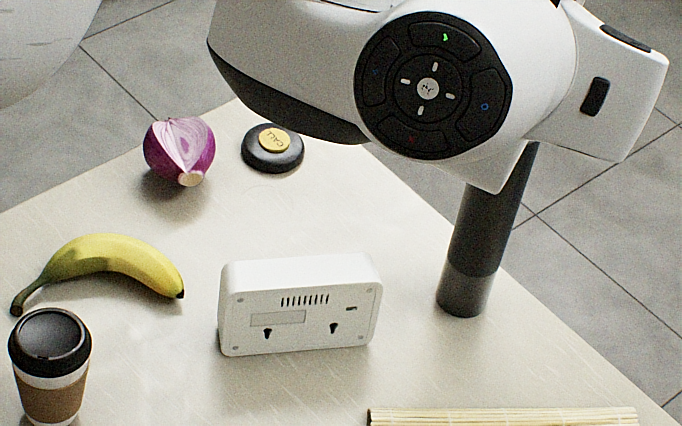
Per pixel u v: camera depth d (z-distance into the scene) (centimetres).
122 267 131.5
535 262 242.7
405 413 126.1
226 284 124.5
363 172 147.1
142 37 268.2
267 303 125.1
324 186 145.0
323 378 128.8
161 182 142.5
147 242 136.9
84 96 255.5
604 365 134.1
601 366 134.0
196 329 130.7
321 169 146.6
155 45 267.1
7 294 130.6
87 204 139.2
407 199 145.3
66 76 258.3
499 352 133.5
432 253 140.8
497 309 137.0
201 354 128.9
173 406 124.7
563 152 262.0
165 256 132.3
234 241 138.5
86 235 132.1
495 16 66.3
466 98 65.2
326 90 68.6
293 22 69.2
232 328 126.4
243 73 71.8
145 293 132.7
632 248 247.9
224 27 72.2
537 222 249.1
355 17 67.8
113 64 262.1
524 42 67.0
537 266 242.1
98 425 122.4
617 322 236.0
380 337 132.9
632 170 261.2
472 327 135.1
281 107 72.3
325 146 148.9
